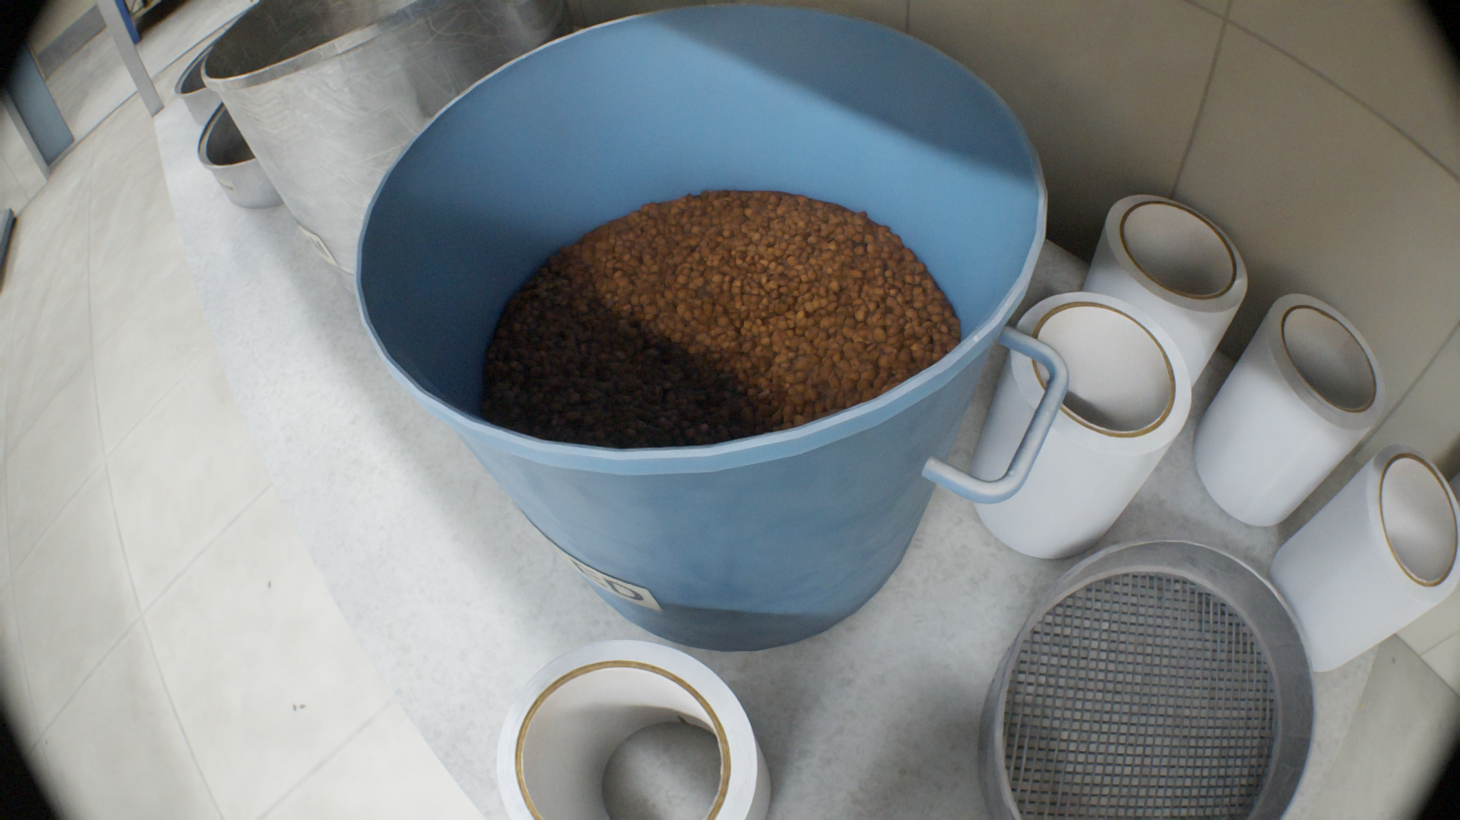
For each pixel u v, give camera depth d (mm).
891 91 320
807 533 252
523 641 399
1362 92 273
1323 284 380
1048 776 326
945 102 294
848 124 354
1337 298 375
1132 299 370
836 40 320
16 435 769
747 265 385
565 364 355
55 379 831
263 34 431
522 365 350
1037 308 352
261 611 582
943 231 338
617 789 346
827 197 399
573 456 186
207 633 567
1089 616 376
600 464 187
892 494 262
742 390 349
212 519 647
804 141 378
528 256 379
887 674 372
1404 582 235
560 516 250
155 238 1007
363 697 533
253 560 615
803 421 326
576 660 269
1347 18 251
